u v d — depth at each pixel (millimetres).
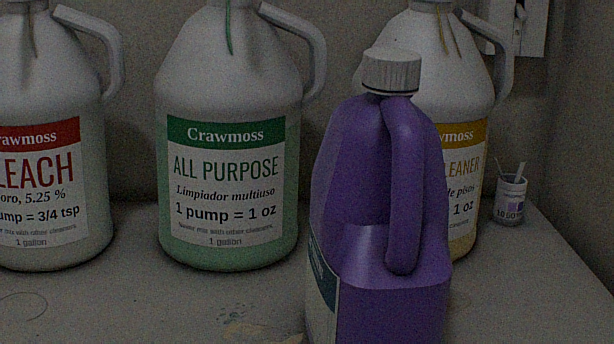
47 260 676
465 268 728
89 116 666
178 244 707
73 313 624
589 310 654
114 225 788
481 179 731
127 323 616
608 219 730
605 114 734
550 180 878
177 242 707
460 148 681
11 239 665
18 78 615
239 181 666
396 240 479
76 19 648
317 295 549
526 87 853
